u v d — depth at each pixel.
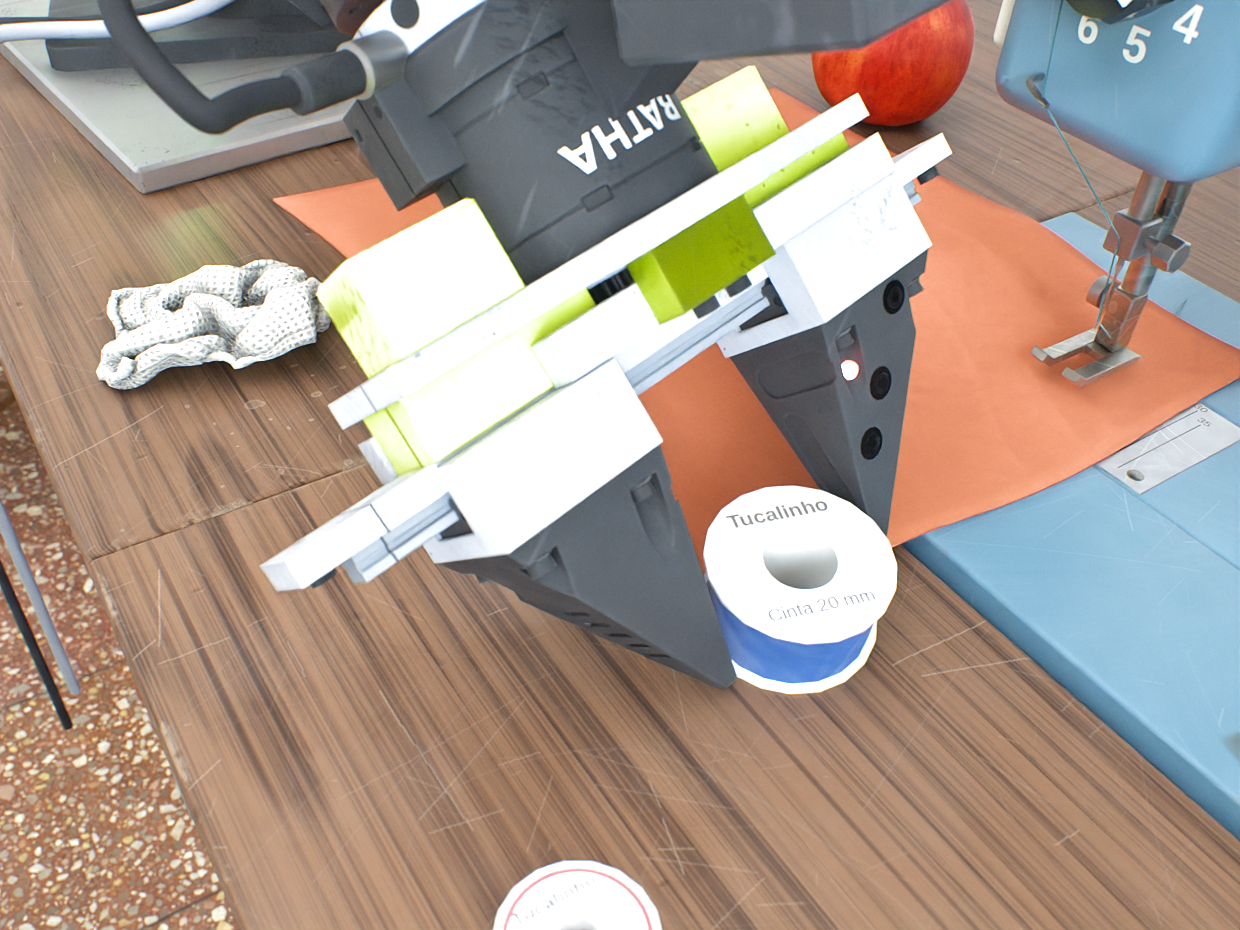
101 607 1.263
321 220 0.425
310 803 0.243
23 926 0.989
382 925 0.224
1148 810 0.252
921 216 0.449
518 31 0.220
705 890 0.232
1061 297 0.401
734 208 0.236
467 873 0.233
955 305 0.395
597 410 0.227
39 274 0.391
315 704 0.262
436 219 0.211
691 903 0.230
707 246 0.232
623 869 0.235
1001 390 0.358
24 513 1.367
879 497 0.287
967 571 0.300
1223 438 0.347
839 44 0.168
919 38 0.474
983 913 0.232
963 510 0.314
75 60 0.487
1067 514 0.318
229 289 0.369
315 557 0.206
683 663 0.254
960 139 0.508
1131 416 0.350
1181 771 0.261
